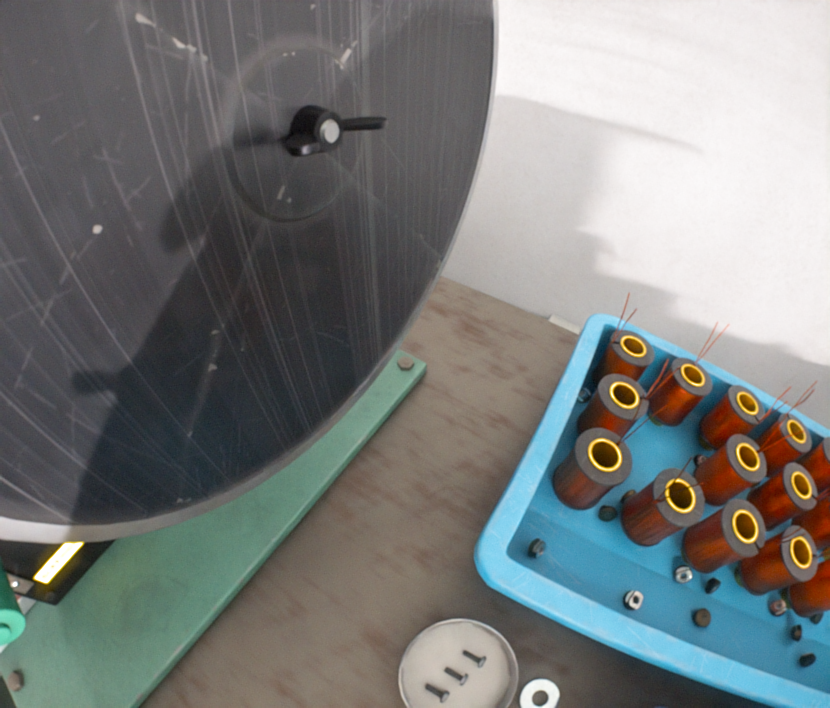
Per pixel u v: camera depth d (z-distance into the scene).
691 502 0.184
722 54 0.363
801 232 0.445
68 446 0.075
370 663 0.184
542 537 0.231
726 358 0.684
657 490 0.191
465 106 0.178
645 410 0.231
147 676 0.148
